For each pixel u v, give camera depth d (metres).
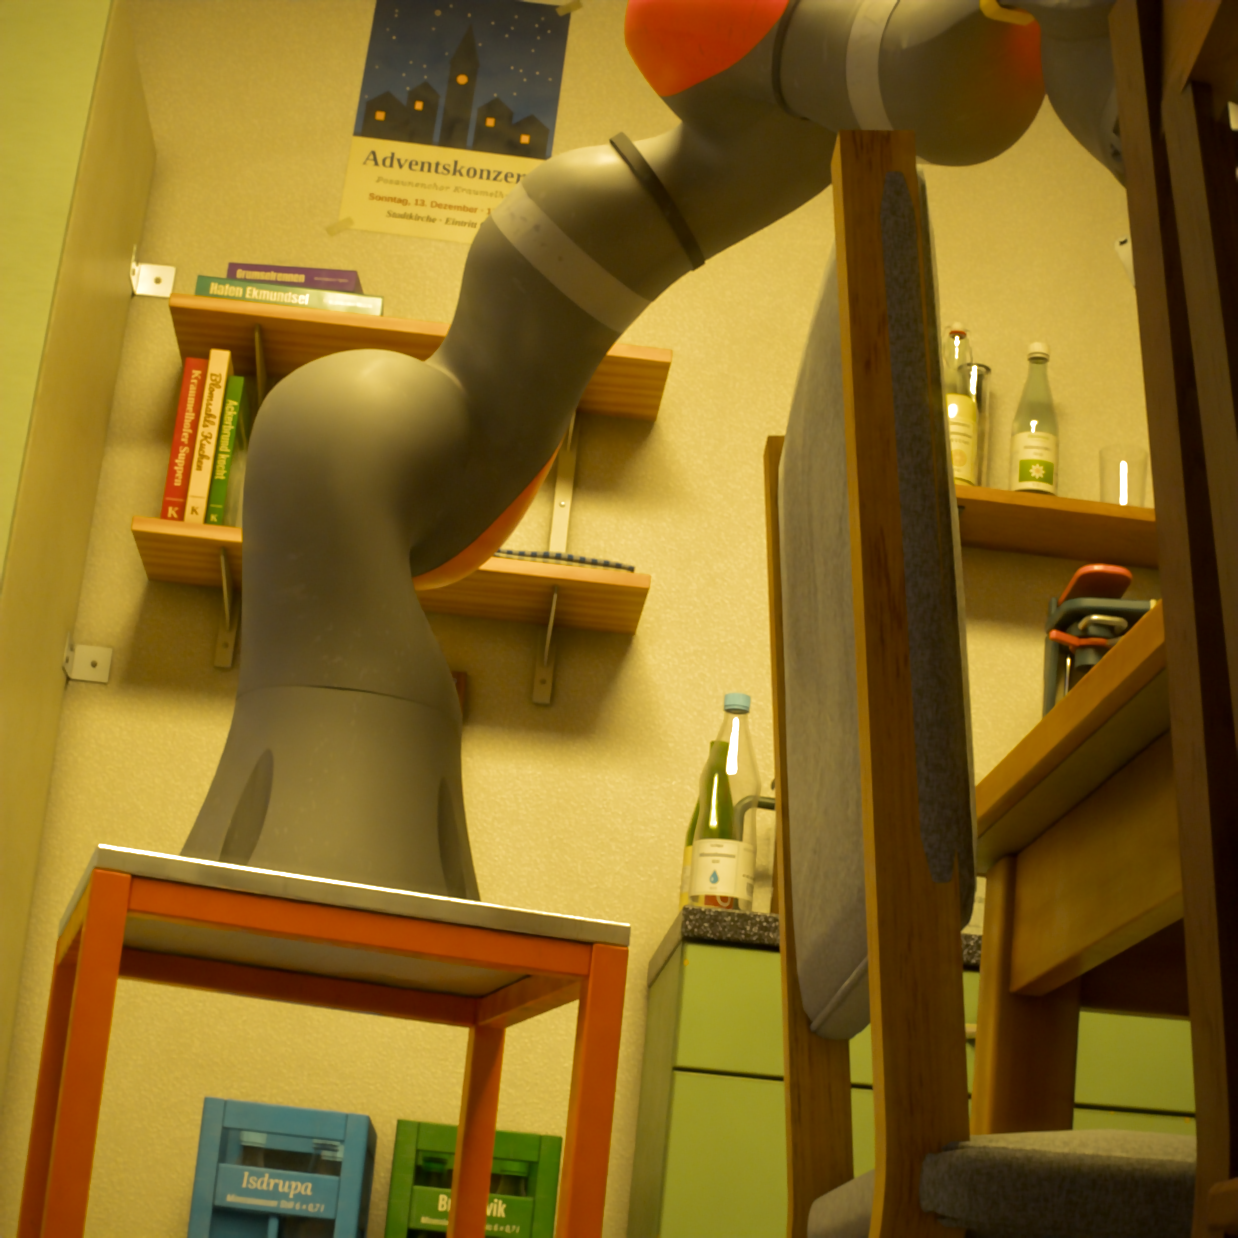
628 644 3.454
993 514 3.393
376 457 1.811
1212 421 0.866
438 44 3.697
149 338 3.525
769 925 2.887
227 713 3.379
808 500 1.244
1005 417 3.599
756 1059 2.850
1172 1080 2.881
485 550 1.936
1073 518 3.376
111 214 3.271
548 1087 3.271
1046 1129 1.520
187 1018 3.257
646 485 3.523
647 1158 3.025
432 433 1.843
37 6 3.056
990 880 1.601
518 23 3.718
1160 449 0.920
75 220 3.020
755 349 3.597
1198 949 0.866
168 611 3.413
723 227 1.833
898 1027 0.987
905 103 1.609
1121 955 1.582
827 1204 1.255
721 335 3.598
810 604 1.273
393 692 1.787
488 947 1.658
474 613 3.415
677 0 1.727
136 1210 3.179
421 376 1.864
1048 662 3.300
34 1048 3.227
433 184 3.629
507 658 3.434
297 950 1.852
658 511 3.513
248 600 1.832
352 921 1.635
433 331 3.311
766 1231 2.794
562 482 3.501
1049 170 3.722
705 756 3.418
